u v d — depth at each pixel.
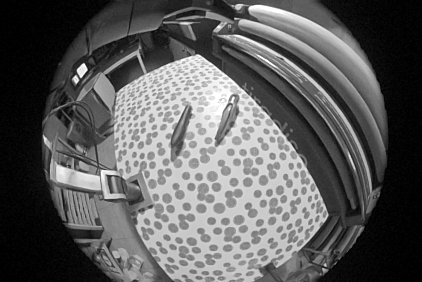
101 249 0.400
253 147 0.475
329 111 0.373
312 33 0.290
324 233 0.526
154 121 0.541
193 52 1.040
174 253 0.279
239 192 0.398
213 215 0.362
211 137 0.497
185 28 0.810
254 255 0.272
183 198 0.389
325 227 0.599
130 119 0.556
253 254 0.275
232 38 0.726
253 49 0.608
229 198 0.389
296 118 0.611
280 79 0.592
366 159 0.239
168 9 0.055
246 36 0.789
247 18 0.684
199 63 0.782
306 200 0.356
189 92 0.624
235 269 0.243
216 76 0.690
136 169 0.433
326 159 0.484
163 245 0.293
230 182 0.415
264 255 0.266
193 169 0.439
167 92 0.634
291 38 0.440
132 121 0.549
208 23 0.778
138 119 0.553
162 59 2.319
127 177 0.414
